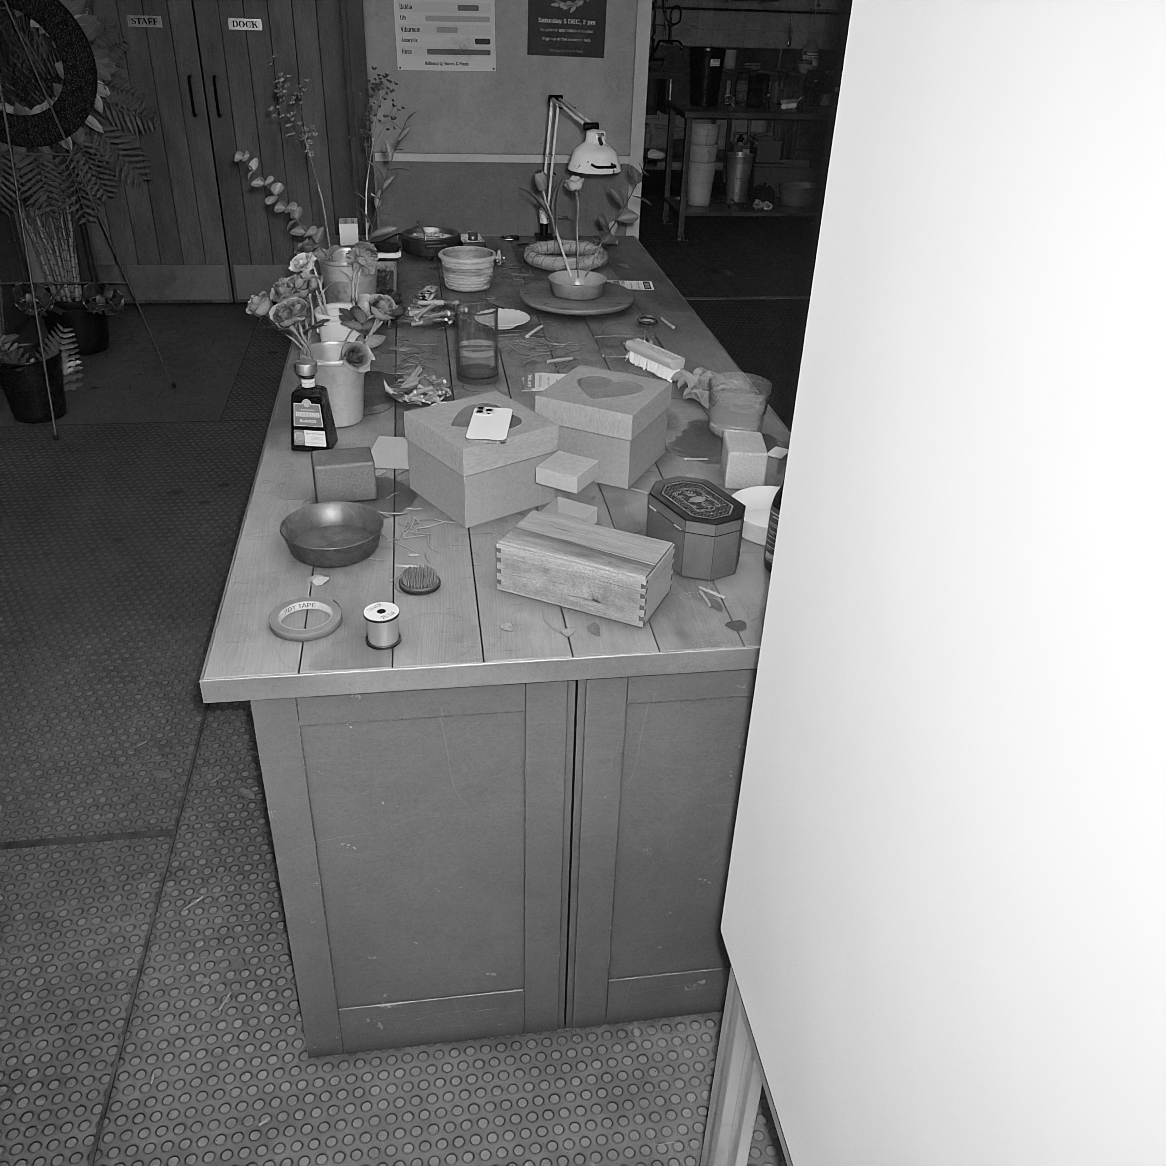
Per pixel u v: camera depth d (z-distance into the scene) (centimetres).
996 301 59.8
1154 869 48.4
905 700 74.0
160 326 555.9
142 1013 203.0
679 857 184.2
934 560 68.7
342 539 180.3
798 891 98.9
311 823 167.0
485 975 192.2
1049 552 55.7
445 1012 195.1
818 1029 95.0
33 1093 187.7
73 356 445.0
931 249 67.3
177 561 348.1
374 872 175.0
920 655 71.3
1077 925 54.6
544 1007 198.7
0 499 381.2
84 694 286.0
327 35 533.1
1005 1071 62.5
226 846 240.9
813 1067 96.8
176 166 553.2
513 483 188.5
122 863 234.7
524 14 535.2
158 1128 183.6
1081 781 53.7
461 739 163.4
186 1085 190.6
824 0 943.2
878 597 77.8
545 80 552.3
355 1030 193.9
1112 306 49.7
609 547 163.7
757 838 111.6
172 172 554.4
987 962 64.0
